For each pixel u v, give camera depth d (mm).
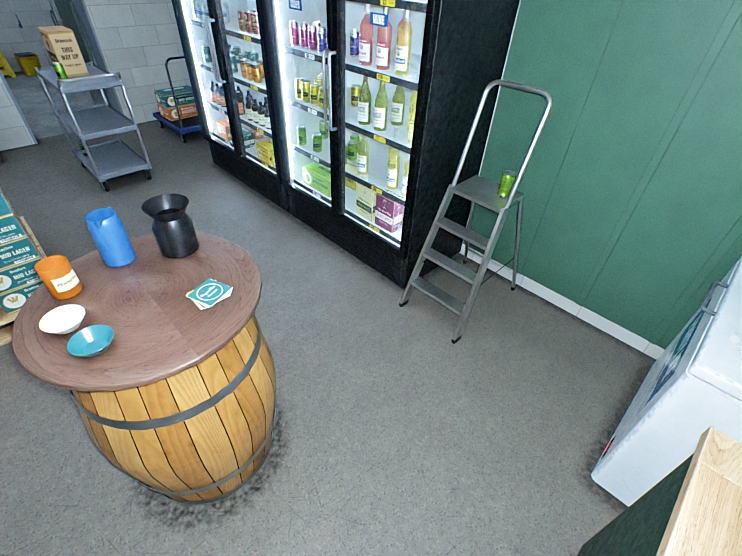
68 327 1058
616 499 1662
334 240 2974
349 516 1571
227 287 1201
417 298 2579
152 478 1279
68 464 1682
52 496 1583
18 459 1689
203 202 3417
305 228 3167
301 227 3175
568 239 2313
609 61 1805
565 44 1900
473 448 1809
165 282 1215
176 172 3838
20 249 2024
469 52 1884
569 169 2138
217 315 1120
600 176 2042
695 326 1610
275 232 3105
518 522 1579
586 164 2065
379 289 2632
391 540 1513
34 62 6141
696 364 1172
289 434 1825
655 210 1930
